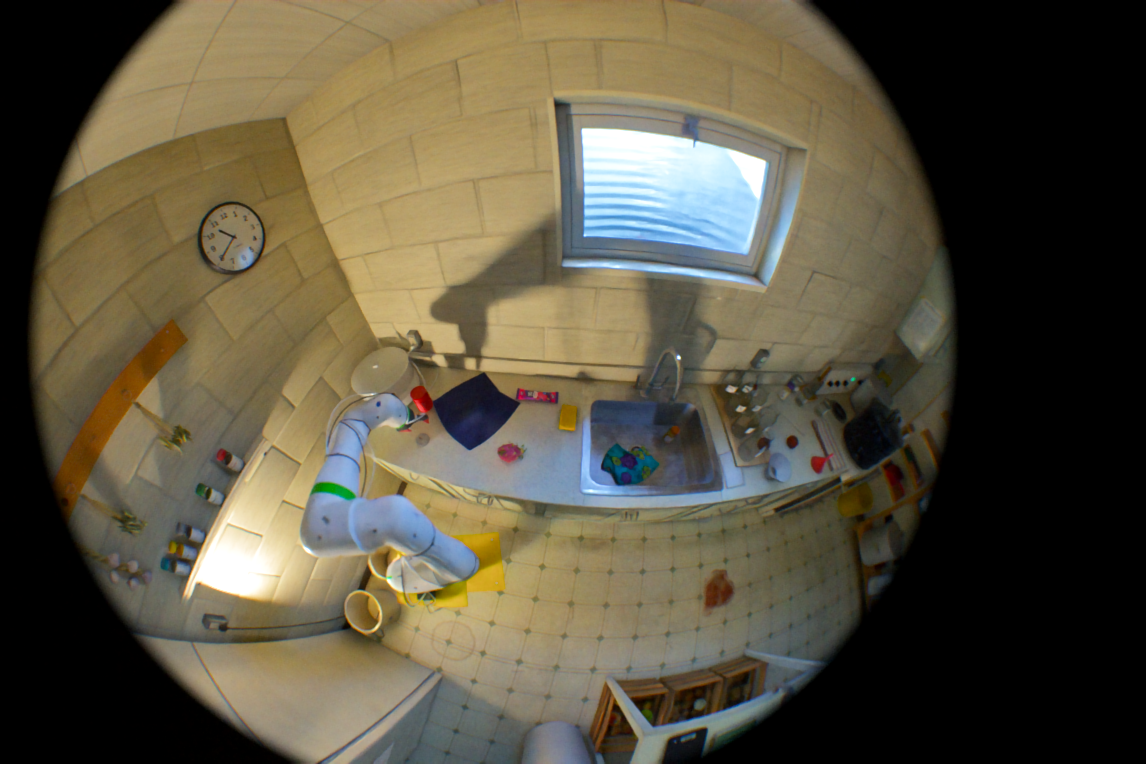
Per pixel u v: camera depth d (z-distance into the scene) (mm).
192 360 382
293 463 752
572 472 783
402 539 328
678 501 585
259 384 641
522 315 966
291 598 479
